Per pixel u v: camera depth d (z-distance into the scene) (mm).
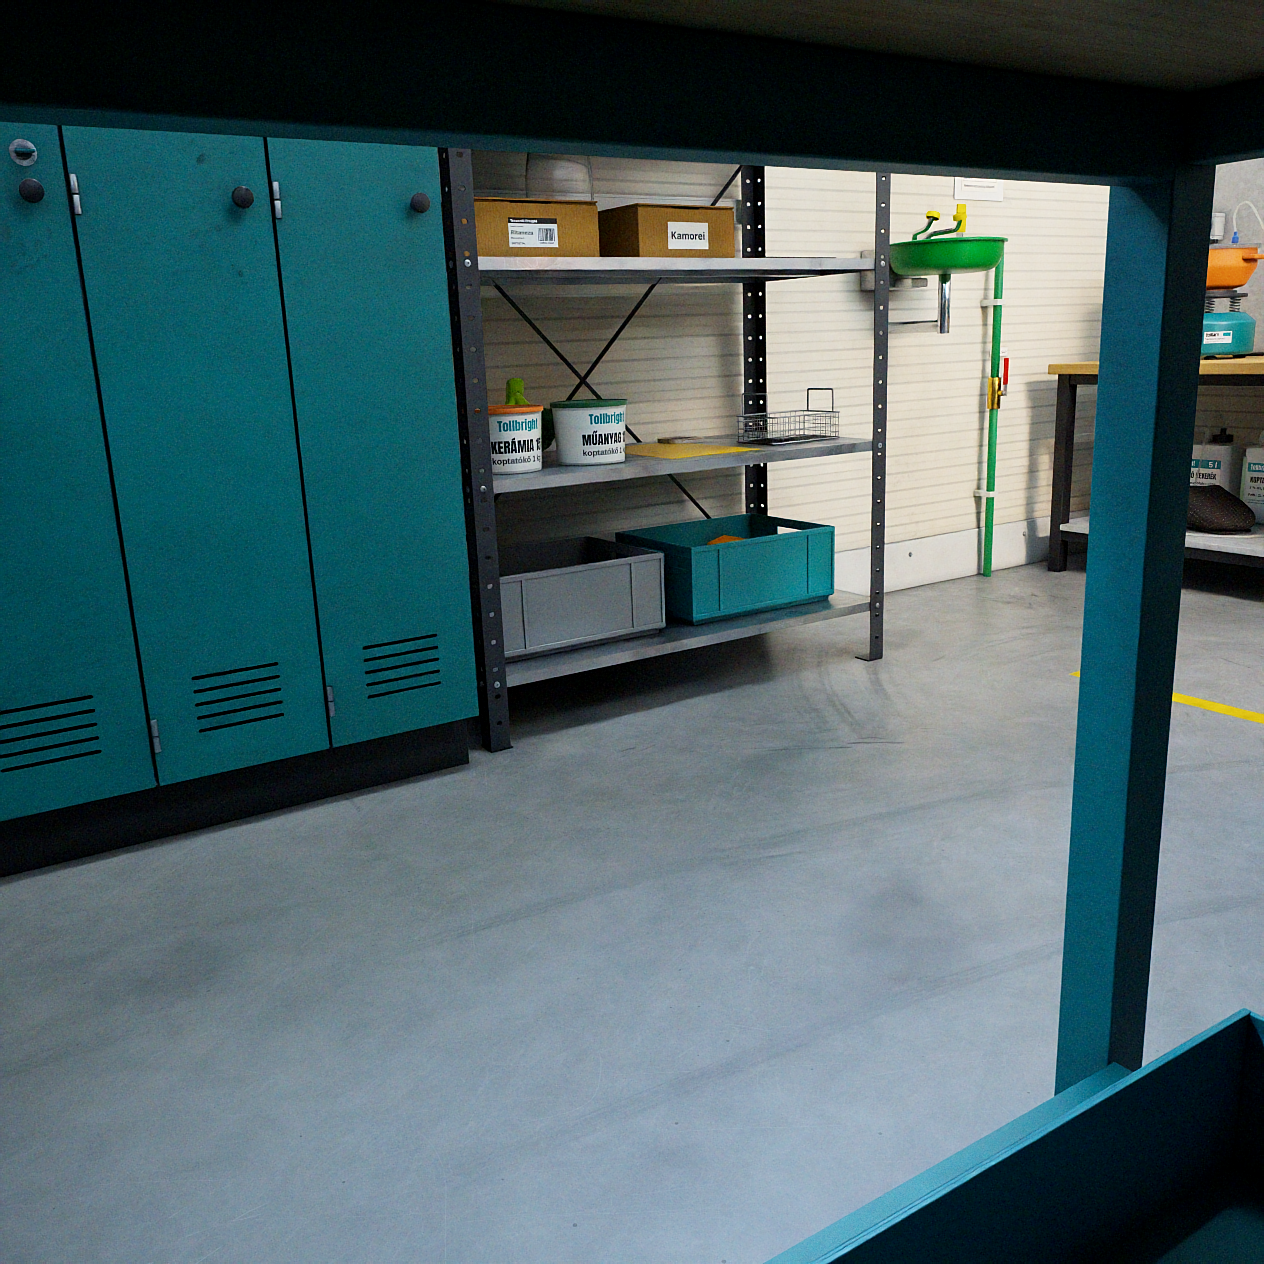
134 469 1628
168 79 393
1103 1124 622
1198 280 726
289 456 1742
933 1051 1187
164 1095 1167
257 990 1354
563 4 457
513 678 2116
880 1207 709
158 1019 1302
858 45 541
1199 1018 1224
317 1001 1325
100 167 1535
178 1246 967
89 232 1543
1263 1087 688
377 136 447
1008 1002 1268
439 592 1919
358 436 1794
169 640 1698
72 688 1638
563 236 2103
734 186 2771
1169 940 1381
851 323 3051
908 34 524
